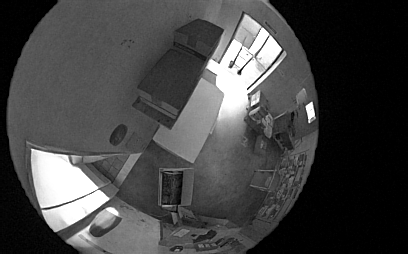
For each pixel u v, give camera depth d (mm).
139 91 483
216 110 1405
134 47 333
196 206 1755
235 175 1925
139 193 1843
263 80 1682
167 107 475
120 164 1995
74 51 144
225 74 2621
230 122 2258
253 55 1770
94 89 287
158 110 580
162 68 492
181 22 468
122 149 844
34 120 97
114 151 703
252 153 2050
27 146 61
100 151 512
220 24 1343
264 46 2097
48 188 360
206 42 432
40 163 506
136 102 595
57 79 140
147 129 1313
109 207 1274
